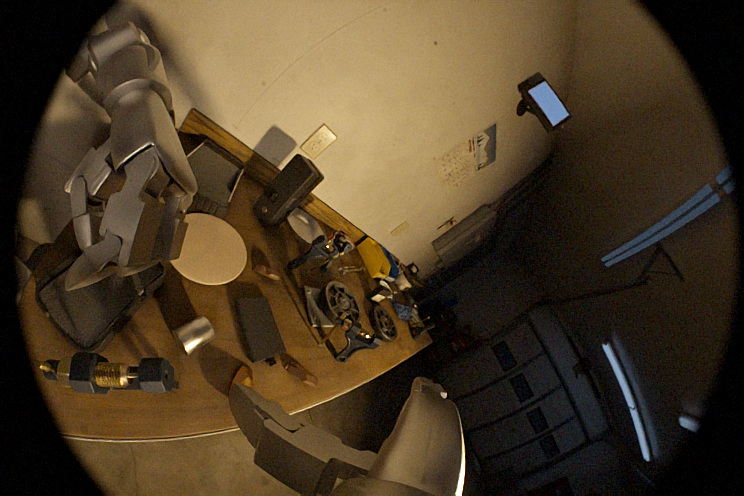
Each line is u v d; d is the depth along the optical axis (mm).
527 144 770
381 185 690
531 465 1090
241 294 230
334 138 461
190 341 110
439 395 98
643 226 382
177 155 55
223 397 118
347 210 726
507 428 1712
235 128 310
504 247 2539
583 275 1239
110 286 55
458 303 3132
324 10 164
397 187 731
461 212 1102
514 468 1221
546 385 1695
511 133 667
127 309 64
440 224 1115
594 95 318
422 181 755
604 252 839
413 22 228
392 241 1049
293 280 361
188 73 139
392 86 386
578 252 1209
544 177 1224
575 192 929
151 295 102
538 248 2012
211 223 234
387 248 1088
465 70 373
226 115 272
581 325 1507
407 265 1409
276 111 332
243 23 121
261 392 161
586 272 1173
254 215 358
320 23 190
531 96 411
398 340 602
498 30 237
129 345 58
